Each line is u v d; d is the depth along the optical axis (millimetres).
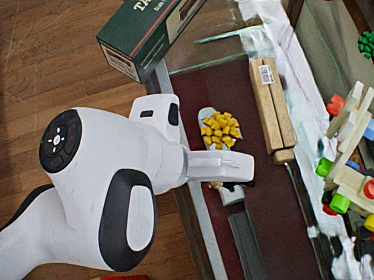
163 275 1604
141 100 576
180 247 1635
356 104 606
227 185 721
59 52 1909
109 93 1836
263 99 736
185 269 1608
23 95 1852
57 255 468
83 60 1890
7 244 432
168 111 545
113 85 1846
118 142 446
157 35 732
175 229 1656
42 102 1837
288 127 720
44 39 1936
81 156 410
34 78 1875
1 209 1698
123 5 728
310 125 1134
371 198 616
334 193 651
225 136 746
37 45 1928
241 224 1267
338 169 631
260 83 745
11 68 1899
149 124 535
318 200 1127
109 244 420
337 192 639
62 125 429
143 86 1839
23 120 1816
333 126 625
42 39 1937
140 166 479
